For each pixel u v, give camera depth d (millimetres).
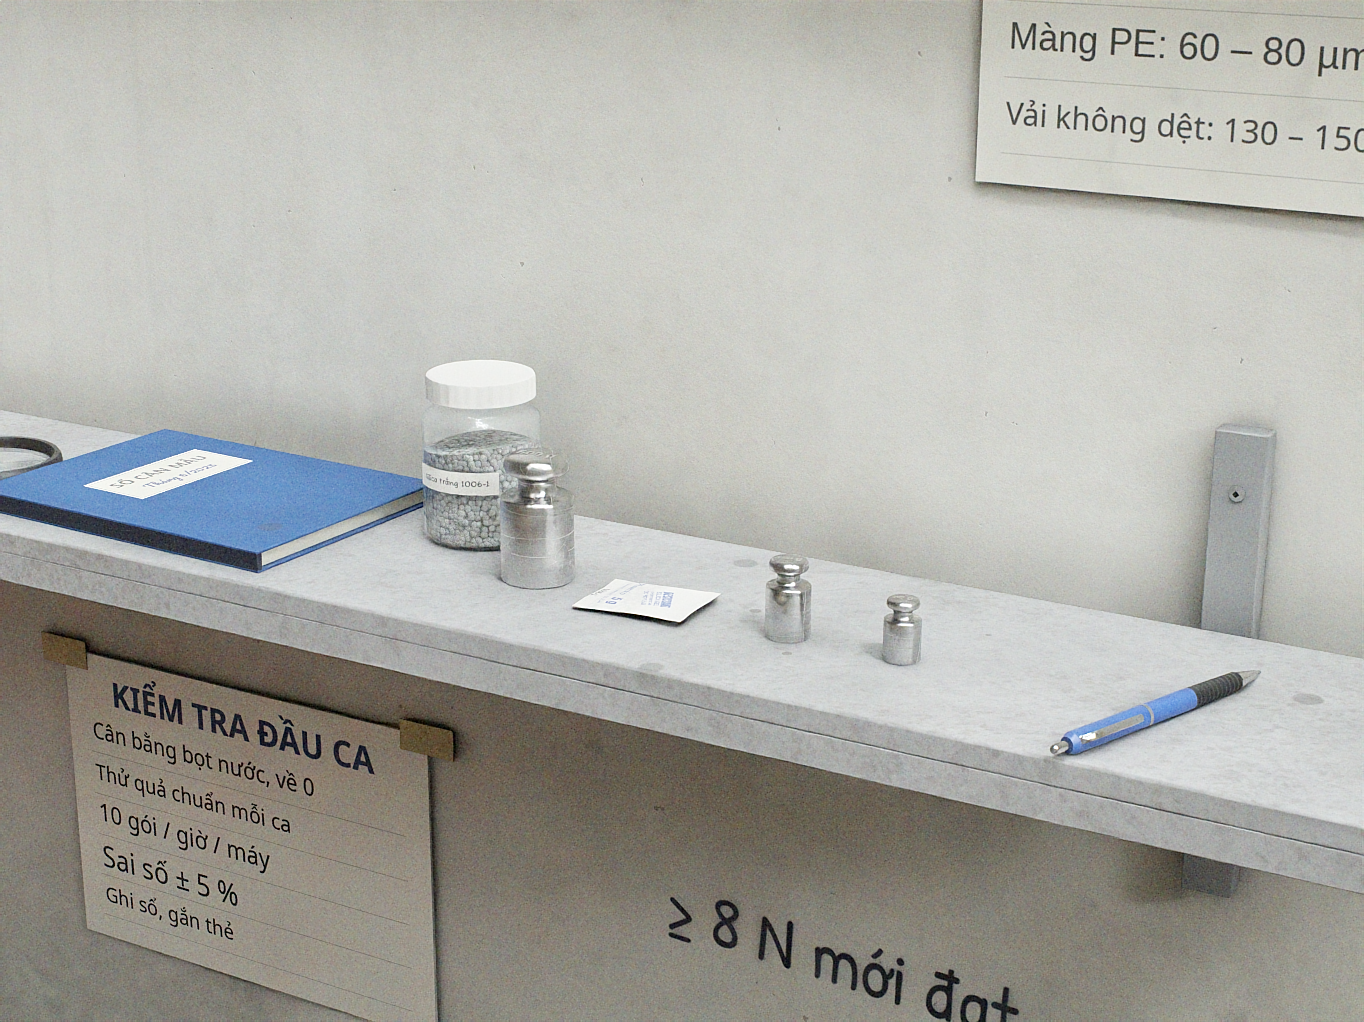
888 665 1073
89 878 1601
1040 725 1005
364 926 1479
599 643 1099
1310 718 1014
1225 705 1028
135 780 1552
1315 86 1041
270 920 1521
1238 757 973
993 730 1000
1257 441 1085
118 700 1540
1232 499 1097
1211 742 988
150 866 1566
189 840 1540
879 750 1014
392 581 1184
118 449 1373
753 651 1090
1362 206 1044
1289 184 1058
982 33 1114
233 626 1193
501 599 1158
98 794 1574
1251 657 1085
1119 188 1099
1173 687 1048
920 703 1029
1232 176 1070
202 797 1523
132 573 1220
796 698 1034
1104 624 1127
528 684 1104
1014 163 1123
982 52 1116
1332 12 1028
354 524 1260
